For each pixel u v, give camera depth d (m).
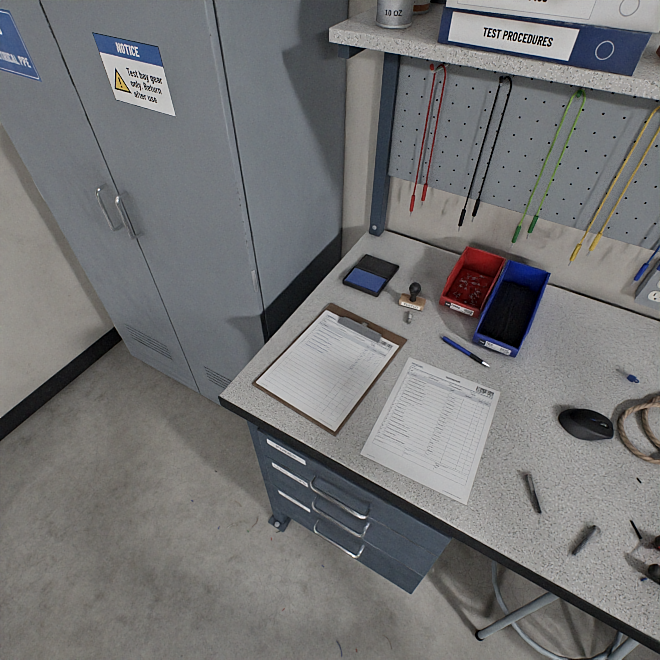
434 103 0.997
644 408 0.911
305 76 0.967
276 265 1.181
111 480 1.733
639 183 0.892
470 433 0.881
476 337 1.018
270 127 0.929
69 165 1.212
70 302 1.888
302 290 1.389
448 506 0.783
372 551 1.176
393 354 1.015
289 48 0.884
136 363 2.128
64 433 1.873
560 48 0.618
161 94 0.850
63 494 1.696
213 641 1.381
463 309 1.083
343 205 1.414
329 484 1.002
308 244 1.300
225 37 0.732
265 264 1.129
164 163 0.987
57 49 0.921
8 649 1.367
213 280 1.217
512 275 1.159
